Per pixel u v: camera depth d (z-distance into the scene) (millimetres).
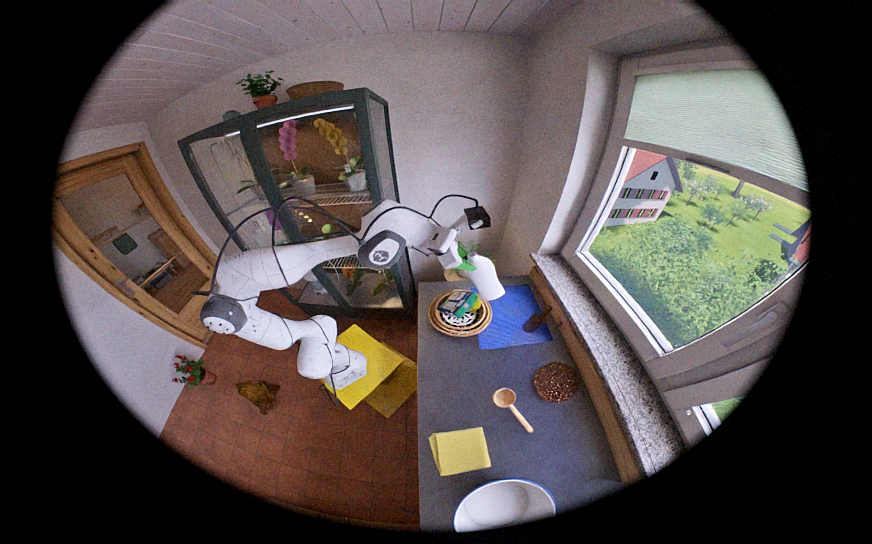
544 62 571
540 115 738
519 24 474
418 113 868
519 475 178
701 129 200
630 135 413
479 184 1138
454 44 637
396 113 863
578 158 601
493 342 639
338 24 449
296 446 489
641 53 258
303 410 742
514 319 728
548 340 612
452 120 896
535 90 712
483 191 1169
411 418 779
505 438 300
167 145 747
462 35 604
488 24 506
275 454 395
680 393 165
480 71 728
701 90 158
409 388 976
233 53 419
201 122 722
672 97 235
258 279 291
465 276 1234
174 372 580
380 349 743
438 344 650
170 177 909
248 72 607
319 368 394
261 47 460
